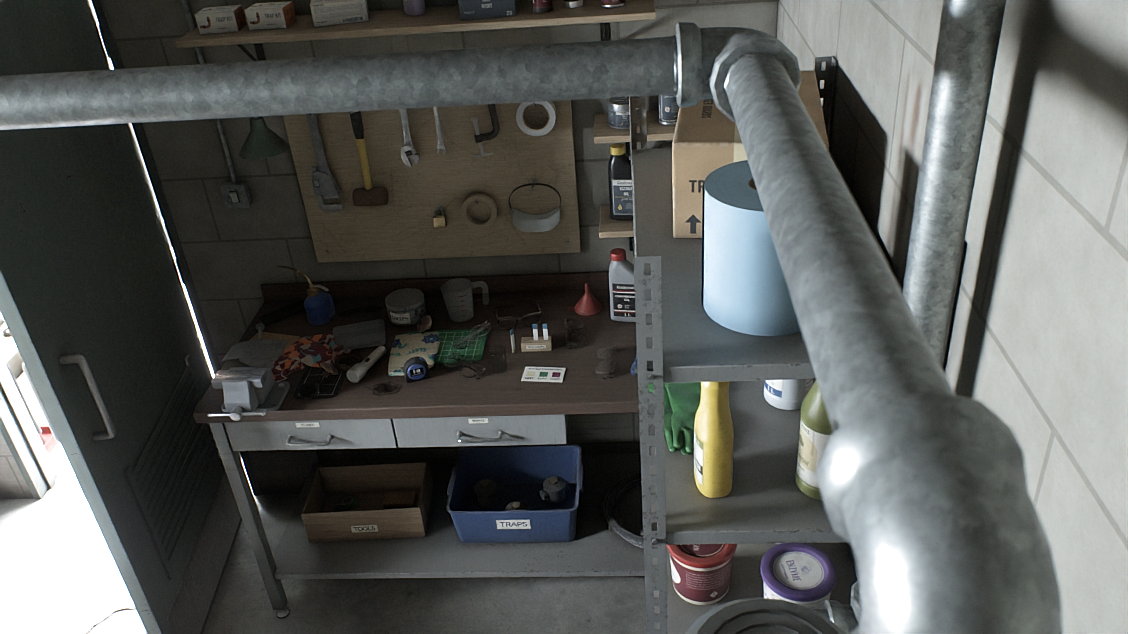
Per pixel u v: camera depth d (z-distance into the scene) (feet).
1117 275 2.646
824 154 2.211
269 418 8.572
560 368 8.761
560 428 8.557
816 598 5.323
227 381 8.257
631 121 6.479
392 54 3.195
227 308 10.483
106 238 8.646
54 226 7.753
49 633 10.221
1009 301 3.419
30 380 7.732
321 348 9.194
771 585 5.404
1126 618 2.660
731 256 4.274
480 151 9.121
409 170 9.399
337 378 8.881
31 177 7.471
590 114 9.056
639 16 7.831
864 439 1.279
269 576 9.842
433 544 10.078
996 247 3.525
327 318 9.802
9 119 3.312
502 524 9.821
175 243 10.049
